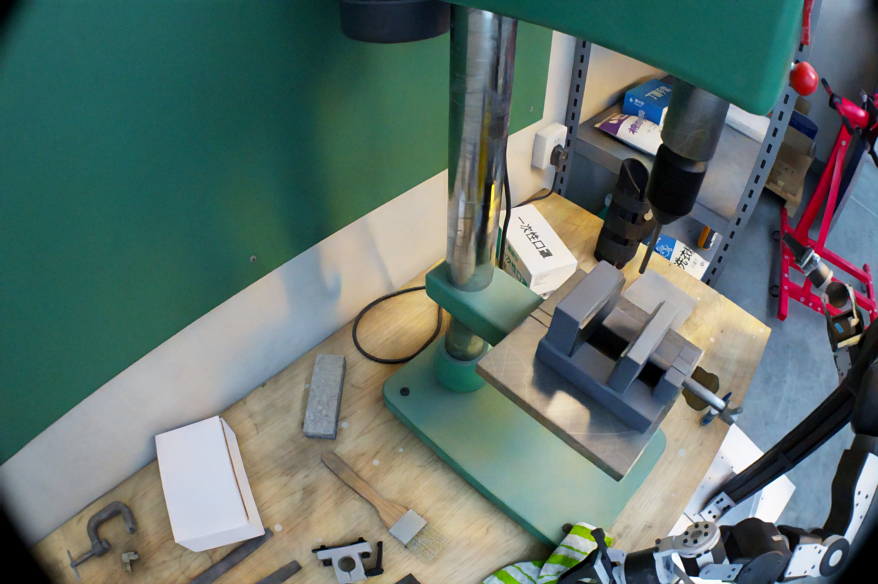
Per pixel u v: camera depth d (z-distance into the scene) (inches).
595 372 17.35
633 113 45.64
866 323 73.53
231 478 22.10
